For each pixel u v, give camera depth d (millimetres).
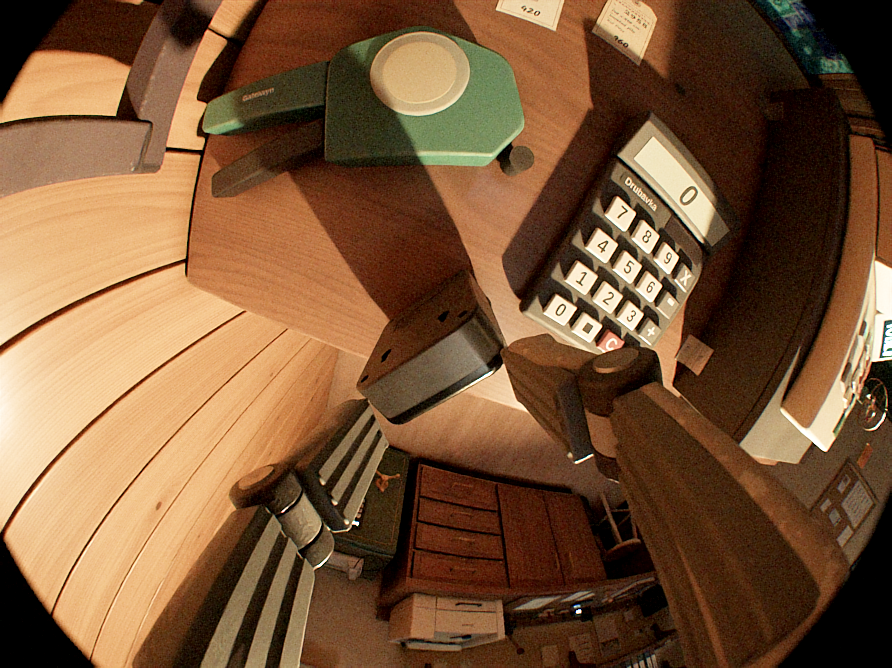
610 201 177
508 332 238
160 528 211
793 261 123
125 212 128
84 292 106
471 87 135
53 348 78
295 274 226
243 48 145
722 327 205
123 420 166
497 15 140
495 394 262
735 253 196
